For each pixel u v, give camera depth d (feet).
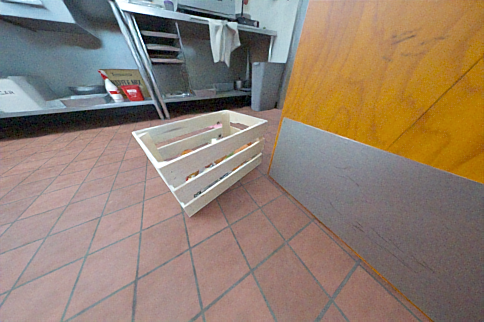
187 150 1.926
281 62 4.983
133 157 2.562
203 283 1.017
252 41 5.580
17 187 1.896
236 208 1.581
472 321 0.670
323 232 1.338
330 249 1.208
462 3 0.448
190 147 2.089
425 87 0.565
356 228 1.049
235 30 3.867
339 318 0.869
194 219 1.465
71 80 4.165
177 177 1.045
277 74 4.861
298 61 1.010
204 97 4.888
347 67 0.768
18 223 1.436
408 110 0.625
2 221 1.457
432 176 0.626
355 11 0.667
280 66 4.710
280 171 1.694
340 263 1.119
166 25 3.680
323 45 0.835
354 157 0.891
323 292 0.972
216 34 3.701
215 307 0.912
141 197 1.730
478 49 0.450
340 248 1.215
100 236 1.316
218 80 6.487
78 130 3.816
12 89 2.757
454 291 0.690
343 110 0.858
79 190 1.840
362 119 0.788
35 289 0.994
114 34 4.066
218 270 1.084
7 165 2.358
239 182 1.958
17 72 3.610
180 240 1.281
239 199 1.694
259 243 1.254
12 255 1.182
